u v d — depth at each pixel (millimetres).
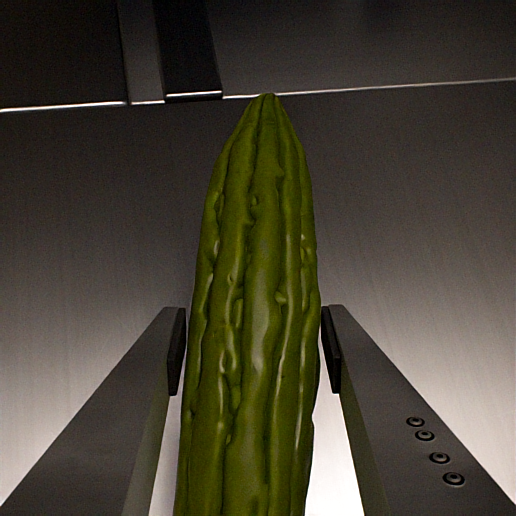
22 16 351
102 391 155
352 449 158
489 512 114
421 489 120
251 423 179
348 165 319
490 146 333
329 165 318
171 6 359
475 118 341
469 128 337
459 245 303
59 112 318
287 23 367
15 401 252
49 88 330
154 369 166
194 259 287
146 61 344
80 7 358
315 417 259
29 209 292
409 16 378
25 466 241
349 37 366
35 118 315
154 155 311
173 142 316
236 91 340
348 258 294
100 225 291
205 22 356
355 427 153
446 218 309
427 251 300
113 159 308
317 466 250
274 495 175
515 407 269
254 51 354
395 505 116
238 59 351
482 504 116
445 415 264
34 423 248
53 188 298
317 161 318
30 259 280
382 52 363
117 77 338
